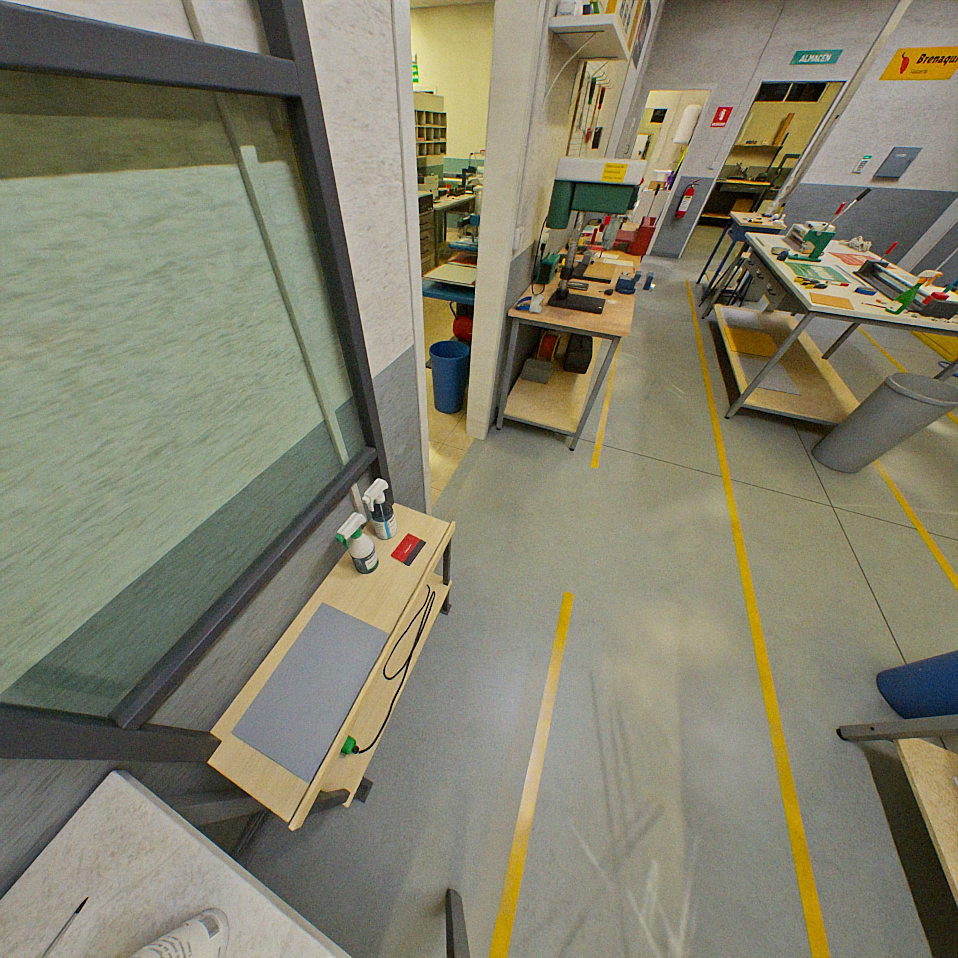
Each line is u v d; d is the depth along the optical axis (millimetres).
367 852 1067
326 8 472
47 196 301
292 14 385
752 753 1258
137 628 504
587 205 1622
